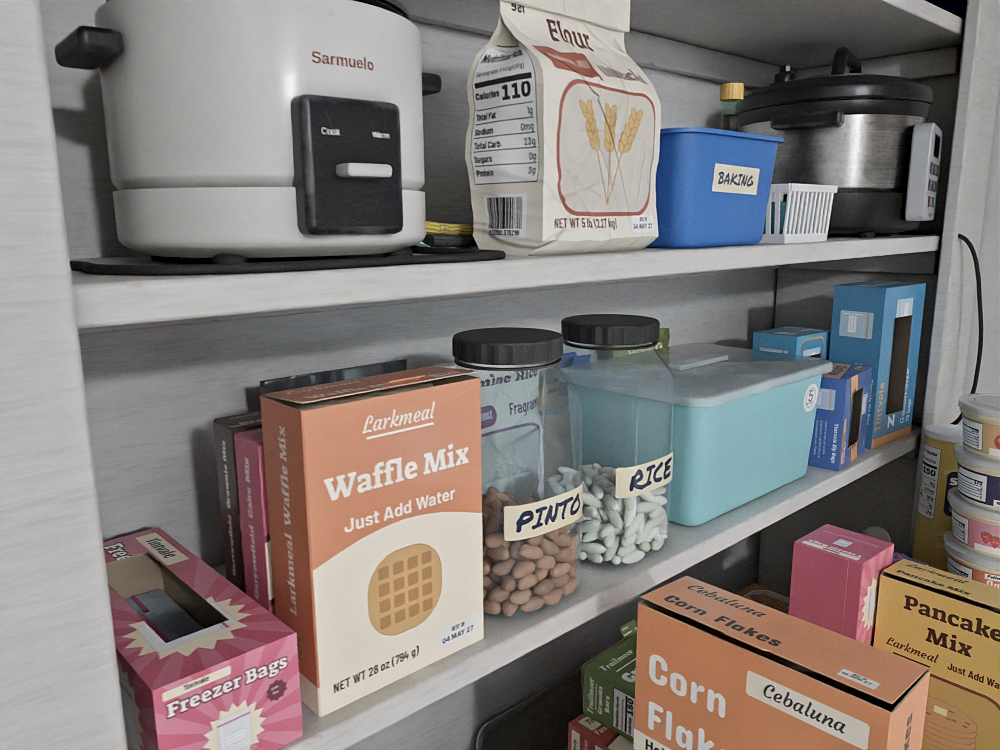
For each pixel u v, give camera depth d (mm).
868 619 861
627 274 657
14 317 337
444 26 848
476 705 1056
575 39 662
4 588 350
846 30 1050
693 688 603
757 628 585
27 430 347
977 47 1063
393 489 541
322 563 511
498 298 974
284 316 780
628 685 817
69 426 358
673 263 699
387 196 506
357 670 543
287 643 490
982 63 1084
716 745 595
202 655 469
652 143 686
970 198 1130
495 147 629
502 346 620
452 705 1024
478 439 590
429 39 849
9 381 339
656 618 620
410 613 569
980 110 1106
